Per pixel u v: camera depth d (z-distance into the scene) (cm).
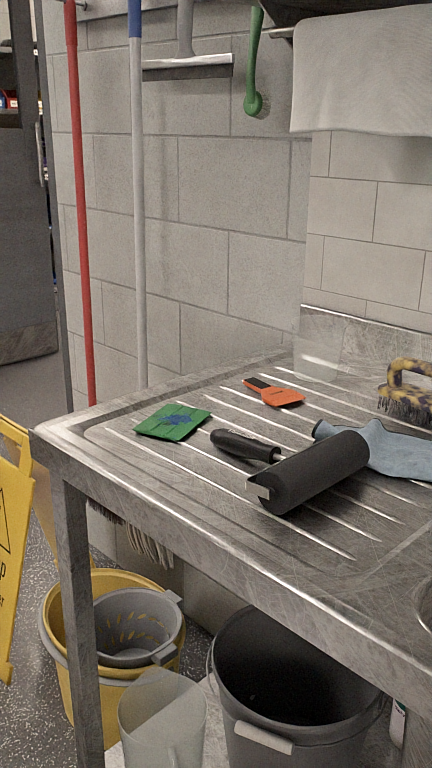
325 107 91.6
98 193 165.0
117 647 151.7
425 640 53.7
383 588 59.6
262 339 137.3
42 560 208.9
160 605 150.3
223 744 121.8
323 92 91.6
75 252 179.3
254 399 101.3
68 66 150.0
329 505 73.7
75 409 201.4
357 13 85.8
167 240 150.8
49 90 168.8
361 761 118.7
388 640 53.4
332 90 90.0
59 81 164.8
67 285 186.5
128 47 143.8
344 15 87.0
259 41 118.9
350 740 100.6
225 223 136.4
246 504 73.8
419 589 59.9
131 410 97.1
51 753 145.2
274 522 70.5
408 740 61.7
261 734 96.6
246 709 98.3
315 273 122.6
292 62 115.1
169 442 87.9
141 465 82.0
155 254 155.2
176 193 144.7
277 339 134.3
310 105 93.4
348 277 117.6
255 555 63.8
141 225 146.3
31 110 343.8
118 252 165.4
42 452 89.0
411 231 106.7
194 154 137.8
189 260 147.2
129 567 202.4
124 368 176.6
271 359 117.7
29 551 213.2
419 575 61.4
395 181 106.4
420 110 82.4
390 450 83.8
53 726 151.7
